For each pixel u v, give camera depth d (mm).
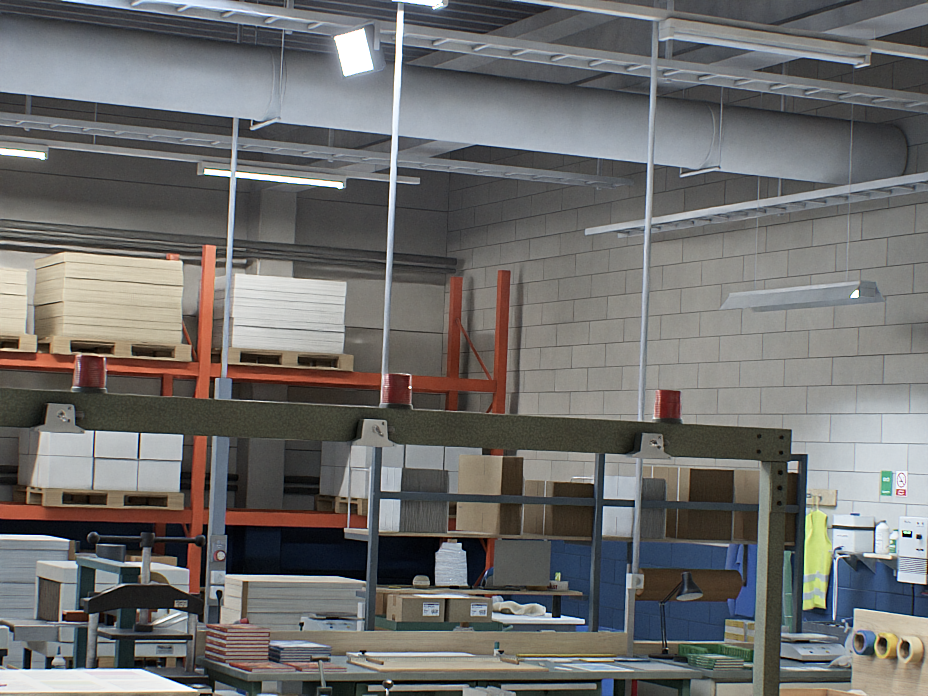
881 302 14659
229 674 9629
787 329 15674
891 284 14568
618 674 10198
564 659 10627
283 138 19917
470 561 20268
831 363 15148
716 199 16672
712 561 16409
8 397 4156
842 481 14943
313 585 15601
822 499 15111
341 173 17829
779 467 4900
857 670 9240
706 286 16728
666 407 4779
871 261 14791
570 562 18472
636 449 4726
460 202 20957
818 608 15112
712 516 11449
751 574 15760
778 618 4891
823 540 15007
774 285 15864
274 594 15469
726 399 16368
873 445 14643
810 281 15446
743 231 16293
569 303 18774
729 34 11192
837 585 14923
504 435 4606
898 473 14360
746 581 11601
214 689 10053
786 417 15618
